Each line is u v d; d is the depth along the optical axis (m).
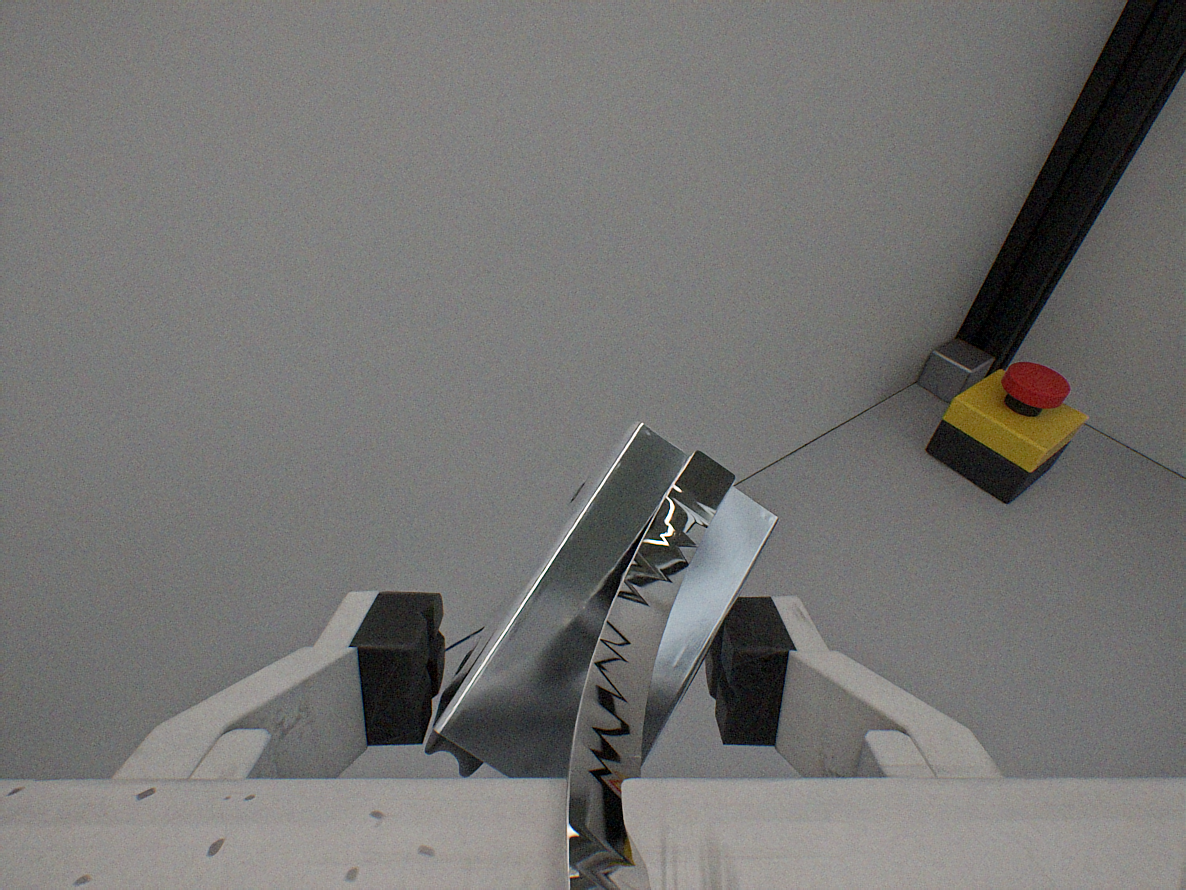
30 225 0.140
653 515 0.095
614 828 0.054
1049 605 0.396
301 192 0.170
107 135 0.139
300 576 0.248
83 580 0.195
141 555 0.202
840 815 0.057
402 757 0.301
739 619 0.102
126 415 0.175
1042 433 0.437
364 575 0.270
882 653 0.362
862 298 0.408
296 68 0.154
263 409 0.199
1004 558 0.422
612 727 0.068
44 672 0.204
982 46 0.328
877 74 0.289
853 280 0.387
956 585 0.402
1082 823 0.057
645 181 0.241
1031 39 0.354
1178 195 0.442
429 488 0.264
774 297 0.343
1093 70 0.423
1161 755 0.331
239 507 0.214
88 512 0.184
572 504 0.105
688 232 0.272
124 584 0.204
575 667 0.089
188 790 0.058
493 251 0.217
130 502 0.190
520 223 0.218
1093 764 0.325
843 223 0.343
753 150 0.268
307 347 0.196
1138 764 0.326
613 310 0.271
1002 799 0.060
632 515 0.095
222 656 0.247
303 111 0.160
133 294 0.160
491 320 0.234
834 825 0.056
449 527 0.287
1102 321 0.504
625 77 0.210
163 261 0.160
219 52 0.143
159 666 0.231
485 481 0.284
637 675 0.077
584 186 0.225
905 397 0.548
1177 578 0.421
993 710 0.342
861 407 0.519
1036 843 0.055
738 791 0.060
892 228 0.380
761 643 0.096
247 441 0.202
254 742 0.072
